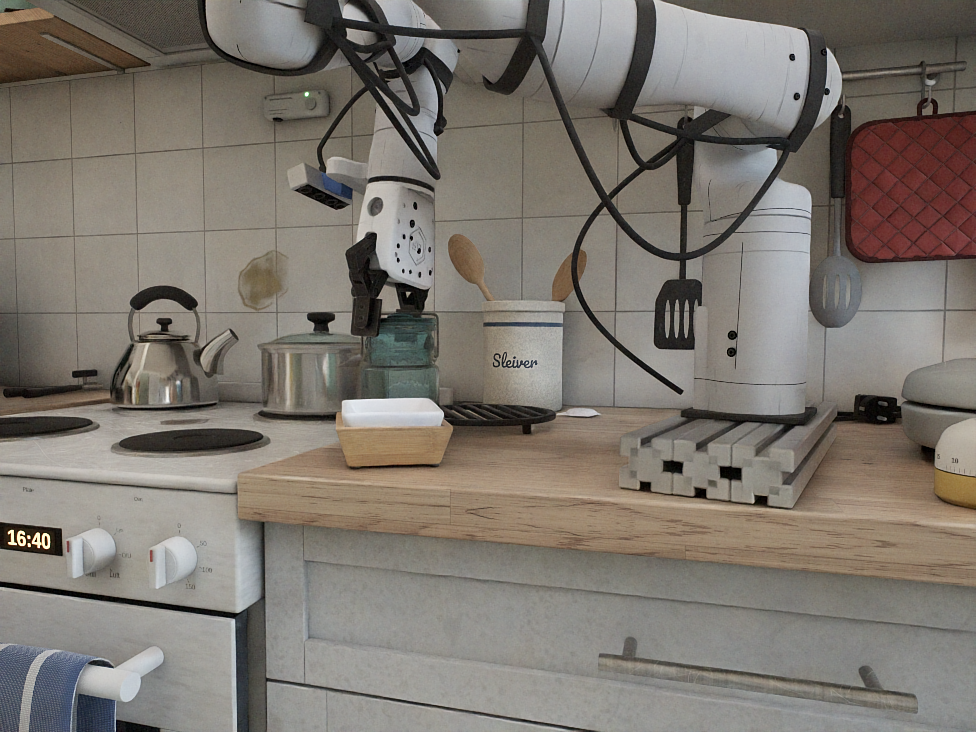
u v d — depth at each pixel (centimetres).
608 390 109.2
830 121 93.6
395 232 71.7
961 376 59.5
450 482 53.9
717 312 62.1
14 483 64.5
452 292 115.4
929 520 43.7
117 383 104.7
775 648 50.5
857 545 44.6
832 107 59.2
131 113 130.8
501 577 55.2
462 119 113.3
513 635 56.0
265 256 124.7
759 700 51.0
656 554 48.2
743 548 46.6
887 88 96.4
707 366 63.5
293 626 60.6
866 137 91.3
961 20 89.2
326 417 94.4
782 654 50.4
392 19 61.6
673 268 105.5
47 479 63.7
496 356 100.4
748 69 55.8
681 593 51.4
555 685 54.4
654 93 55.0
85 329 136.5
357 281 71.0
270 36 45.6
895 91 96.2
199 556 59.3
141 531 60.8
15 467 64.2
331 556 59.2
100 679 54.8
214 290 128.0
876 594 47.8
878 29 92.0
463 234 114.3
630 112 55.8
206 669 59.0
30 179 138.2
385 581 58.8
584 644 54.4
